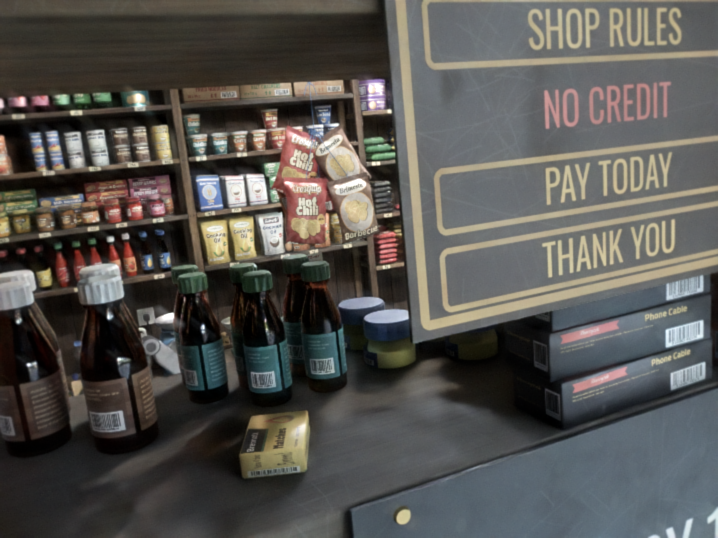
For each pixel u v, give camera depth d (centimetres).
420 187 30.1
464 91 30.3
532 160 32.4
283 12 27.0
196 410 45.6
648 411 38.7
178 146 313.9
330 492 33.0
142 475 36.8
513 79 31.3
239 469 36.4
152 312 343.9
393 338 48.8
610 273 35.7
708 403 40.8
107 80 42.0
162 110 312.1
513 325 39.4
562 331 36.6
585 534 38.0
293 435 36.6
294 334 49.4
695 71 36.1
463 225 31.3
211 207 326.5
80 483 36.6
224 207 341.8
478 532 34.6
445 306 31.6
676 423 39.8
